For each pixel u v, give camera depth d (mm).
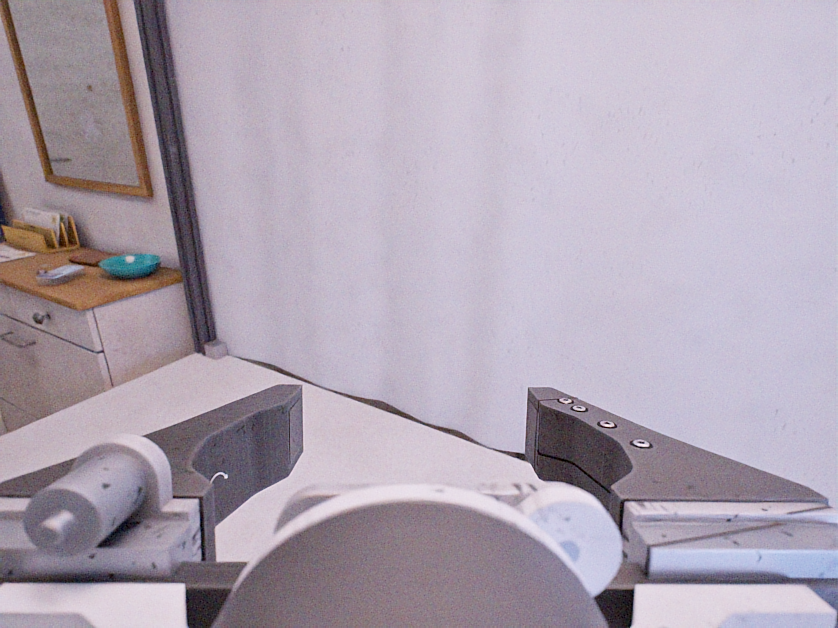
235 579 78
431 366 902
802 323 595
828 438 618
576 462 137
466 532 54
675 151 596
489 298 791
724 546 80
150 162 1284
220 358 1182
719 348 650
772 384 634
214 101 960
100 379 1196
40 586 75
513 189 709
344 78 800
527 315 773
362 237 895
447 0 674
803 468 647
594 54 615
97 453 83
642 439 120
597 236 687
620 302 693
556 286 743
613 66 609
